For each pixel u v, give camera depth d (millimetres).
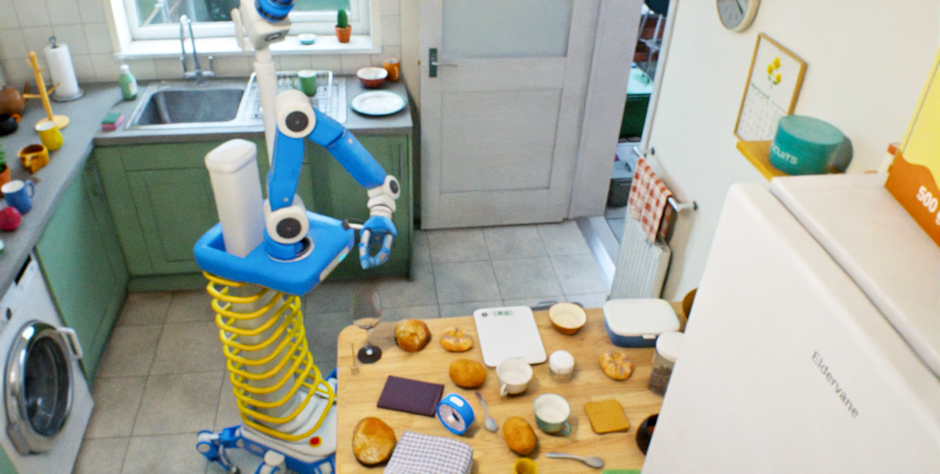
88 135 2749
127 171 2883
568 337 1869
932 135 784
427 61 3272
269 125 1881
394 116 2990
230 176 1784
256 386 2240
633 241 2721
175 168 2913
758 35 1860
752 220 835
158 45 3229
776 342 796
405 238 3301
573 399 1687
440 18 3161
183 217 3063
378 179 1863
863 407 644
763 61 1859
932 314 670
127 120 2869
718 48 2123
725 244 903
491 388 1707
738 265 873
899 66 1368
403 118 2977
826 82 1617
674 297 2538
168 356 2978
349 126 2893
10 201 2222
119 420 2675
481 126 3533
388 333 1857
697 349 999
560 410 1623
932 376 604
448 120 3485
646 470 1216
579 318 1905
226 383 2865
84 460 2506
